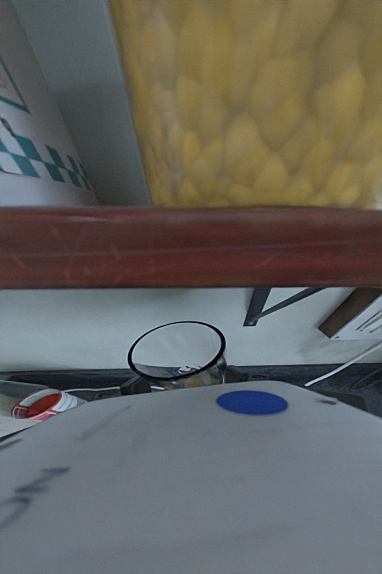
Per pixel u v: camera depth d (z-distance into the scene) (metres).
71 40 0.071
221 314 0.221
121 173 0.105
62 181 0.057
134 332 0.249
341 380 0.405
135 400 0.054
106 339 0.262
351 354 0.338
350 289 0.192
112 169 0.103
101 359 0.319
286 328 0.253
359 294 0.186
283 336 0.272
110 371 0.346
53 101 0.053
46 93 0.050
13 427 0.260
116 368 0.357
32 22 0.067
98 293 0.185
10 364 0.324
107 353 0.300
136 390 0.099
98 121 0.088
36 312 0.206
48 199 0.055
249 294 0.193
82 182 0.064
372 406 0.346
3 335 0.244
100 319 0.221
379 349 0.323
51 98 0.052
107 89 0.080
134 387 0.097
